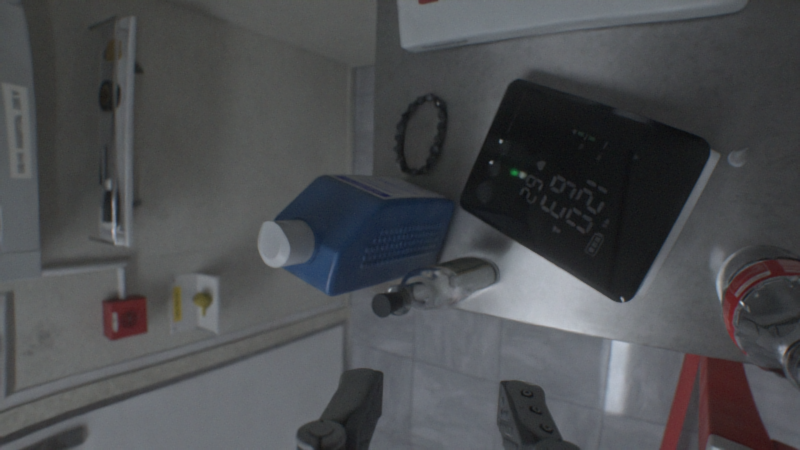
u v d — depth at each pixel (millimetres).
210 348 1212
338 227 298
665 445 944
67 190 897
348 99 1593
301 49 1401
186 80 1100
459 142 392
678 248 306
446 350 1470
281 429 1454
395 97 425
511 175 338
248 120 1262
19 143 707
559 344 1270
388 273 344
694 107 295
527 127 331
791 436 993
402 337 1562
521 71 359
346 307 1663
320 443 105
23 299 847
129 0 961
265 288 1359
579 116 302
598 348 1213
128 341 1029
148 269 1061
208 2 1042
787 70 267
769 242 276
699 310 300
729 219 288
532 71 354
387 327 1595
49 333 886
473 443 1436
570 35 336
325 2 1043
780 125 269
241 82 1233
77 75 892
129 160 876
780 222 272
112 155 853
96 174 944
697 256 300
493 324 1375
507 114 344
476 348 1411
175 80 1076
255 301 1332
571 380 1257
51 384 893
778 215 272
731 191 286
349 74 1585
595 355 1218
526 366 1326
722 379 371
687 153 252
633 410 1169
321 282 294
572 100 306
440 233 391
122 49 867
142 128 1021
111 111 901
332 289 293
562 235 306
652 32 305
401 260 353
